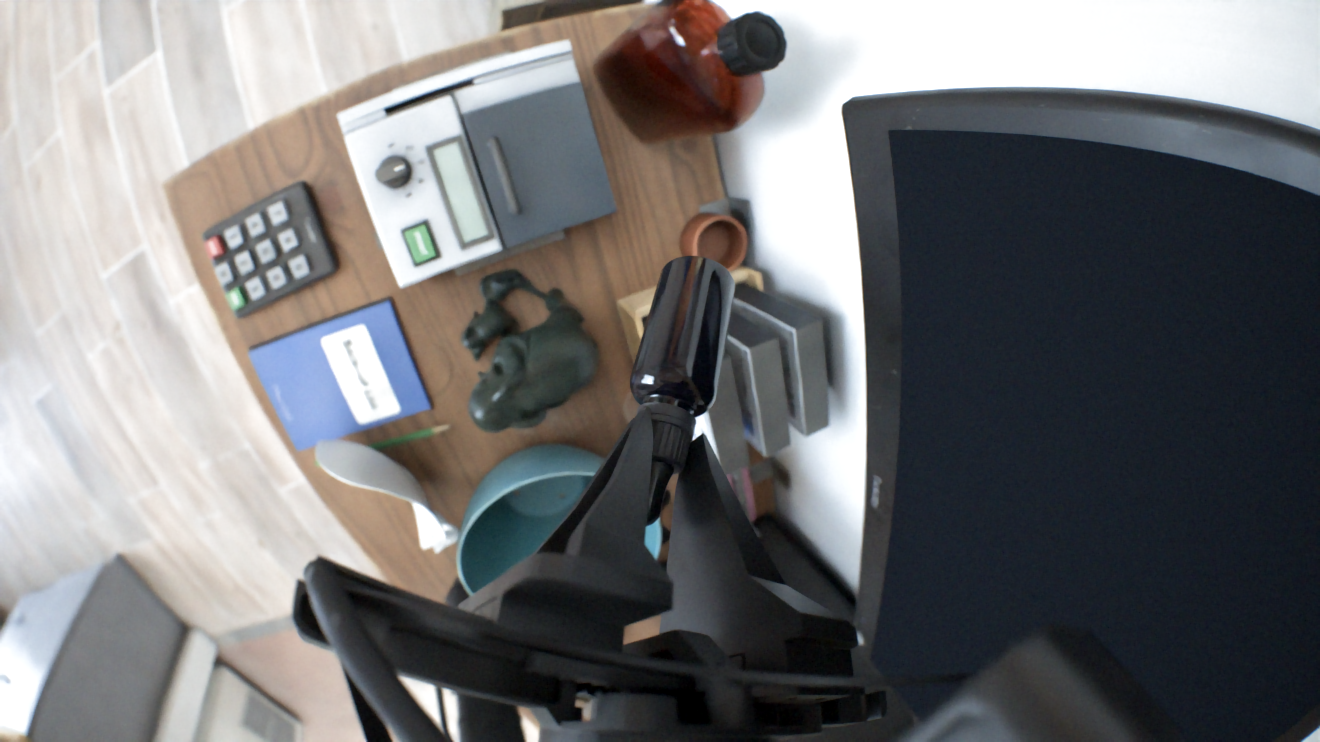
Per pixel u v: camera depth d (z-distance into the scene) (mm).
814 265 364
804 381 358
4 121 369
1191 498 77
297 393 367
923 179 149
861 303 325
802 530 586
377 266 367
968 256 142
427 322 399
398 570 479
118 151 632
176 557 1014
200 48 643
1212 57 63
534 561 81
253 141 288
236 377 953
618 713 70
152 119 651
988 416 157
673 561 152
